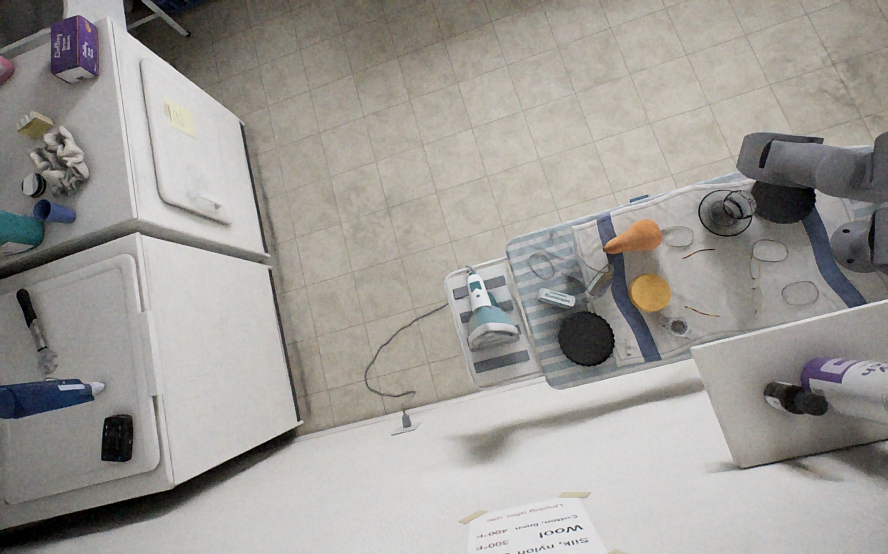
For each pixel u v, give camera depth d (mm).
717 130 1935
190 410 1400
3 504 1322
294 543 777
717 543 458
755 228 1062
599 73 2081
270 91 2441
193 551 880
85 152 1490
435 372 2018
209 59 2561
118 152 1461
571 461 815
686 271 1078
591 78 2085
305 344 2167
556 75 2122
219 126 2112
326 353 2138
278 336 2067
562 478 745
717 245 1073
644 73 2038
